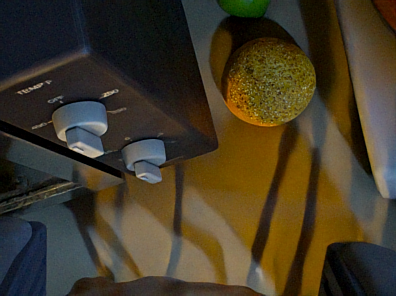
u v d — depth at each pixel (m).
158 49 0.411
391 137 0.423
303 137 0.506
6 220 0.098
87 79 0.323
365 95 0.434
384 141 0.423
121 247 0.539
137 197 0.543
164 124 0.412
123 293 0.404
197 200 0.525
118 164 0.469
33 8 0.312
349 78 0.503
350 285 0.092
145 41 0.388
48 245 0.562
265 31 0.535
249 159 0.517
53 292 0.551
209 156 0.529
